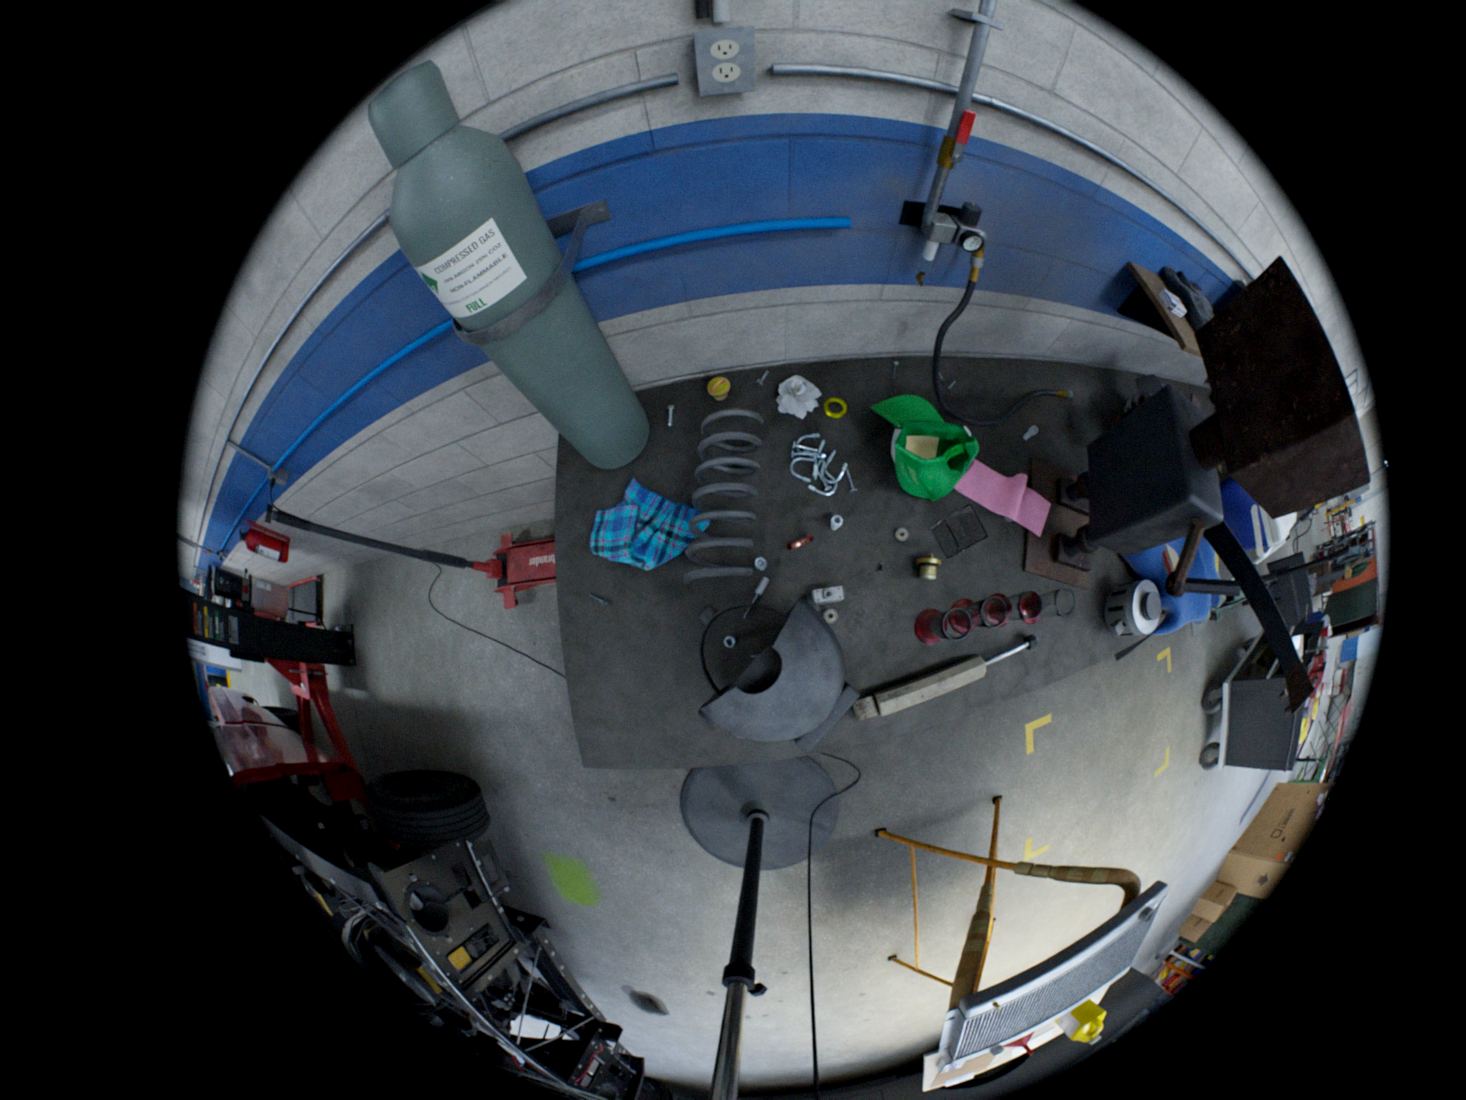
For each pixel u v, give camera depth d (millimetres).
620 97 243
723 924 1238
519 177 246
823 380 948
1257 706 883
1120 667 1541
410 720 1408
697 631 806
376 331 425
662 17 125
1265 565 1670
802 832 1355
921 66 226
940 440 894
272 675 1228
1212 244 332
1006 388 960
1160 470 451
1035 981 288
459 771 1367
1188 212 281
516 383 519
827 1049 836
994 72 201
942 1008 950
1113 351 939
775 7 134
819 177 460
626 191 423
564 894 1225
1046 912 1160
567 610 809
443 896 451
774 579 833
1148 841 1205
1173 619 679
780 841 1338
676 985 1070
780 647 510
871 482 885
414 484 1050
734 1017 289
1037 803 1385
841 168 442
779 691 499
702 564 810
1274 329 128
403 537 1460
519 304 376
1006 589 830
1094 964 269
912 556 847
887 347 955
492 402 827
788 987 1096
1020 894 1229
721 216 520
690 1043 834
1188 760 1338
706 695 774
